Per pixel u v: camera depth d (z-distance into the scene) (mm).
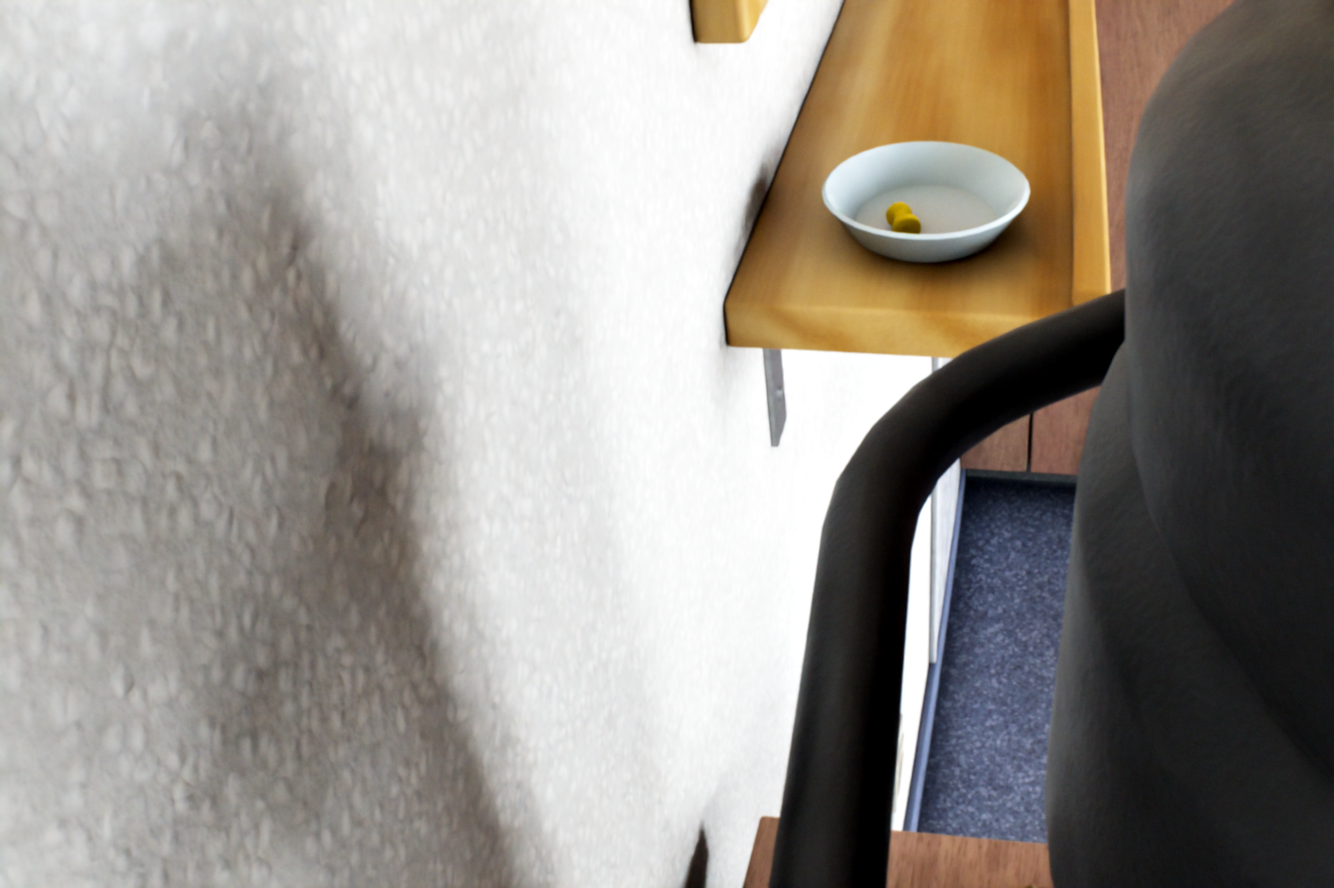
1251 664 101
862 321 435
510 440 273
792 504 599
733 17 381
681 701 425
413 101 221
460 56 237
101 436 148
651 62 351
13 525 134
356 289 207
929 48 602
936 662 1585
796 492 607
